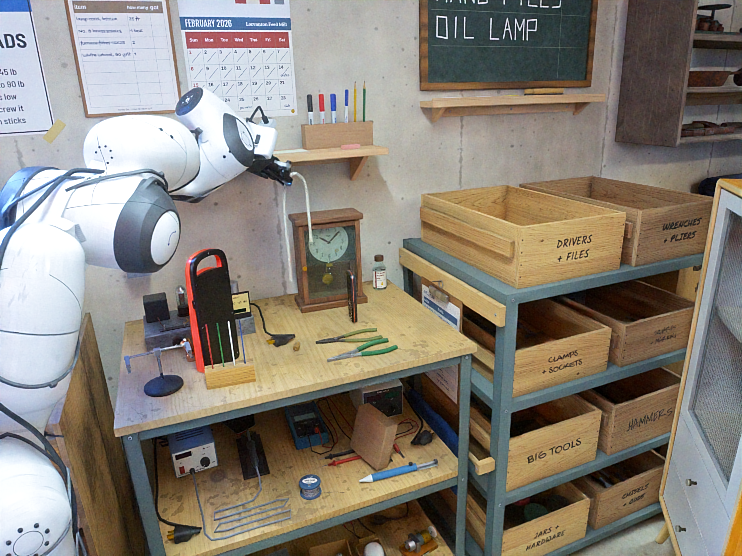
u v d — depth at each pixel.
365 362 1.168
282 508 1.238
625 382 1.856
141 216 0.602
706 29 1.669
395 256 1.699
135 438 0.982
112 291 1.393
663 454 1.942
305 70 1.420
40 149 1.234
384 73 1.508
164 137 0.697
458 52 1.570
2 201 0.604
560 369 1.372
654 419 1.595
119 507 1.301
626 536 1.728
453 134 1.651
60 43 1.188
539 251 1.226
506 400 1.295
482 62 1.610
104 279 1.376
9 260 0.524
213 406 1.017
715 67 2.009
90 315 1.366
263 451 1.433
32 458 0.560
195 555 1.114
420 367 1.199
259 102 1.397
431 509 1.880
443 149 1.653
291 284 1.587
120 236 0.596
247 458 1.321
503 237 1.243
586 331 1.481
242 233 1.484
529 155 1.787
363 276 1.675
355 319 1.363
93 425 1.168
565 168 1.864
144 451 1.560
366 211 1.613
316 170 1.514
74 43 1.194
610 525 1.676
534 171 1.815
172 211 0.646
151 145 0.669
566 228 1.238
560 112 1.785
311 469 1.367
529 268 1.229
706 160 2.140
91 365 1.266
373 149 1.394
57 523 0.525
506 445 1.344
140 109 1.288
